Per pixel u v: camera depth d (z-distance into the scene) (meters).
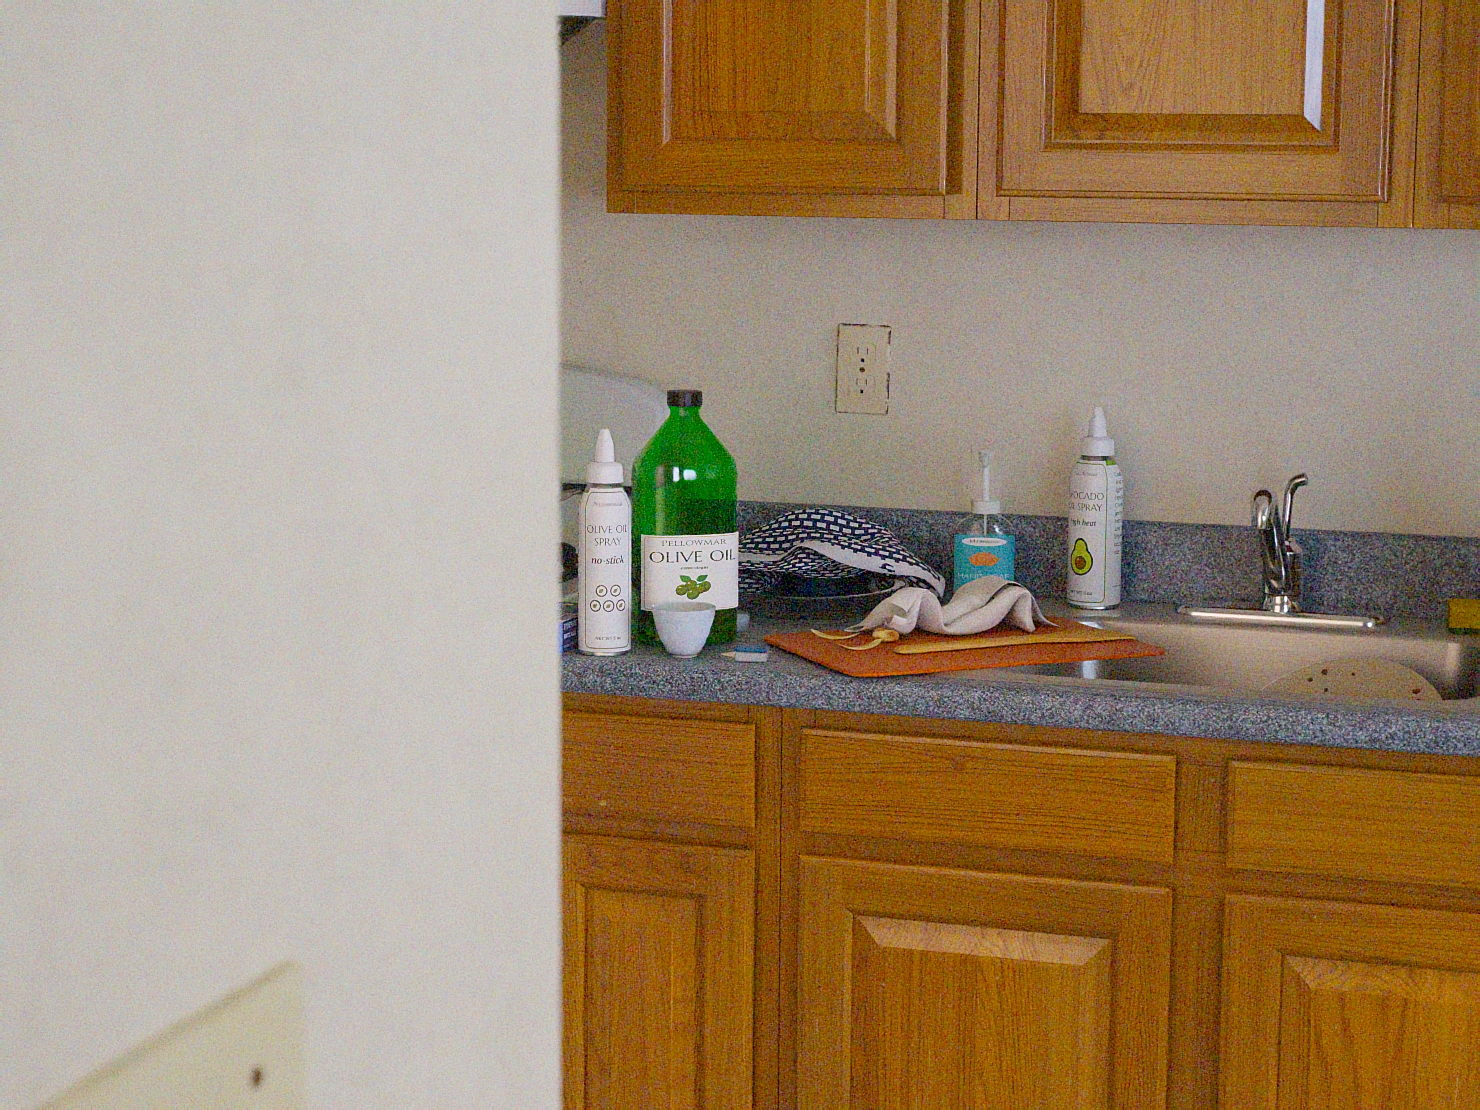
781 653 3.416
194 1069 0.875
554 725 1.139
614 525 3.369
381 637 0.992
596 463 3.375
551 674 1.134
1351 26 3.313
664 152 3.581
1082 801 3.235
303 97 0.919
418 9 0.993
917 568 3.731
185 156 0.853
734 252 3.915
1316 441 3.711
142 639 0.845
